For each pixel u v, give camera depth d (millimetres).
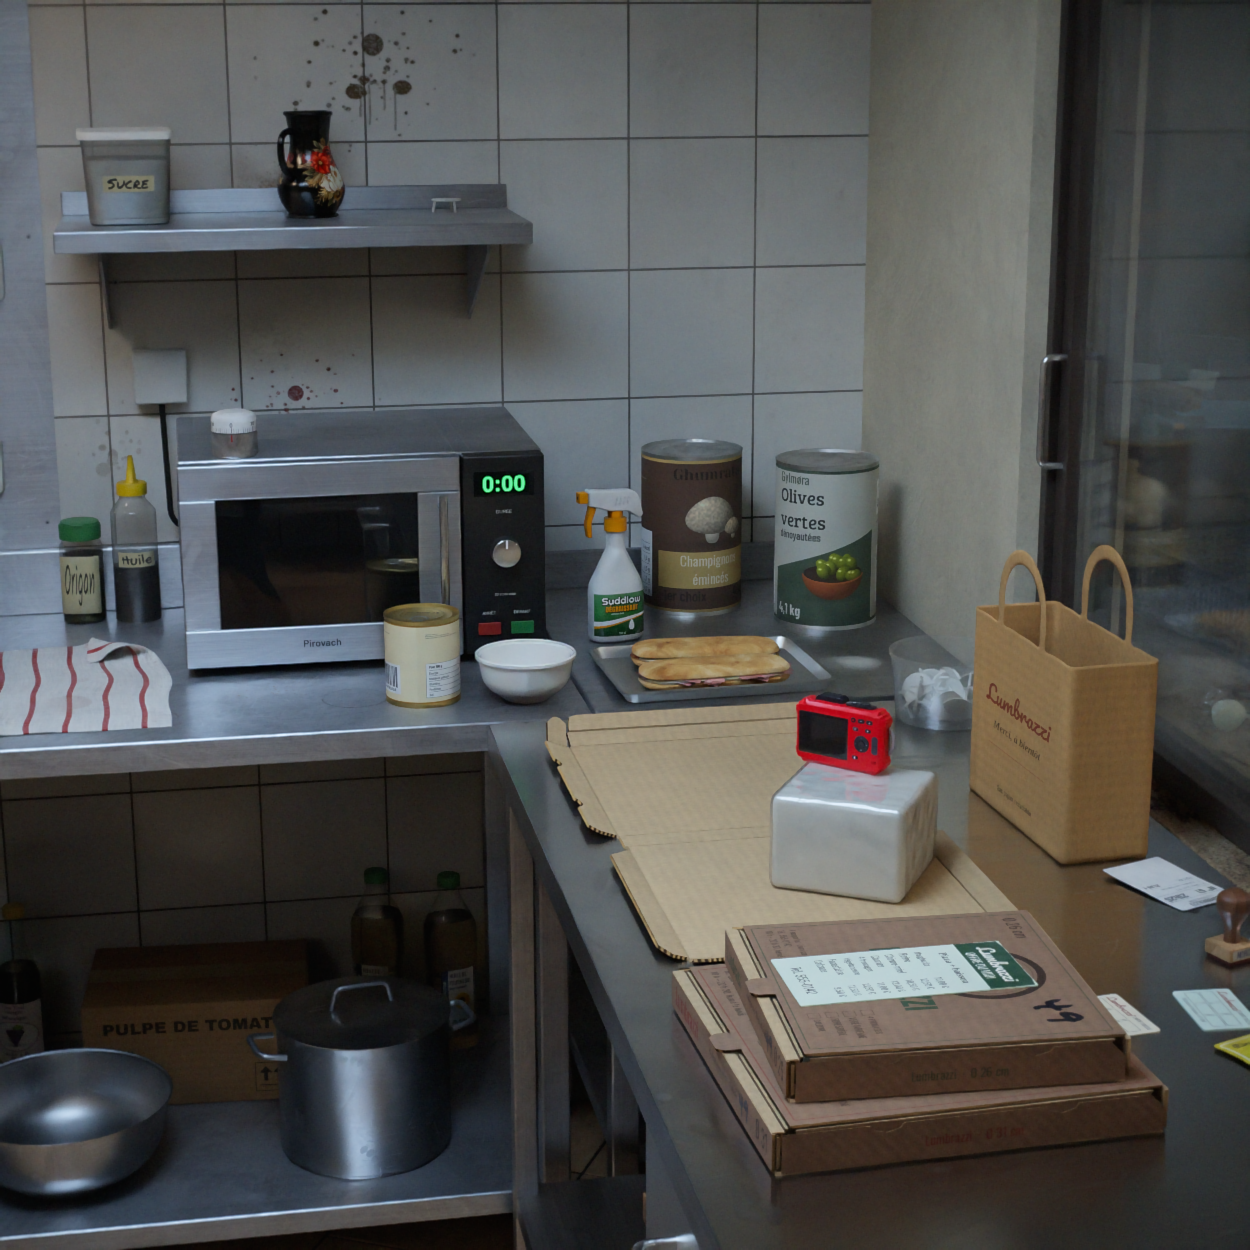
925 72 3299
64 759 2888
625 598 3337
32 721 2983
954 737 2911
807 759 2479
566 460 3629
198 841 3673
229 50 3379
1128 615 2506
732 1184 1801
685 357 3623
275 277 3474
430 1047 3237
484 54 3448
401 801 3720
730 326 3624
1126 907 2356
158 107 3380
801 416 3683
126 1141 3126
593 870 2463
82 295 3427
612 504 3309
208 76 3382
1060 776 2458
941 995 1953
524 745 2884
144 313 3451
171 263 3440
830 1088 1846
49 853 3633
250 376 3504
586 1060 3497
